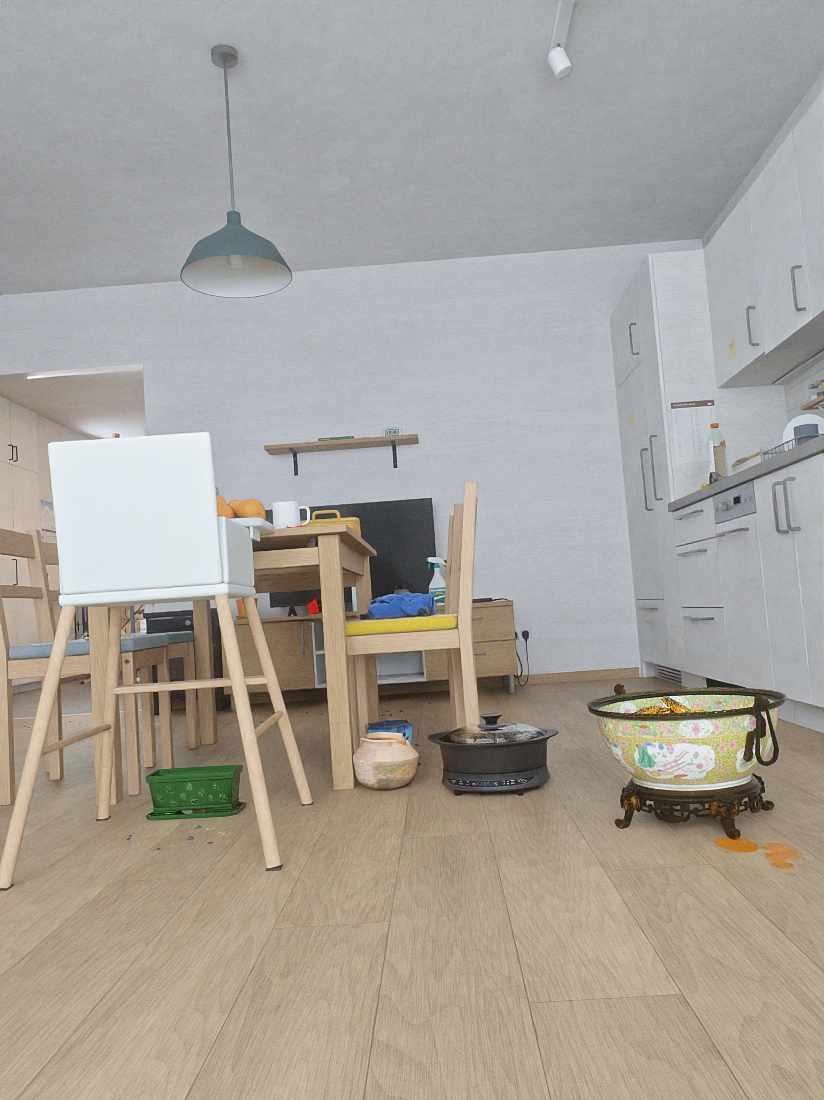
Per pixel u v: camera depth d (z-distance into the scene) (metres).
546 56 3.312
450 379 5.135
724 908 1.320
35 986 1.210
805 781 2.113
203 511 1.830
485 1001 1.068
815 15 3.183
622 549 5.031
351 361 5.160
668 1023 0.982
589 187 4.402
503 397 5.117
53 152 3.734
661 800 1.741
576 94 3.577
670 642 4.286
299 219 4.529
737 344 3.816
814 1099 0.819
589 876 1.515
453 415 5.118
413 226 4.708
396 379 5.144
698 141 4.024
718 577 3.487
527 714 3.706
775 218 3.324
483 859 1.659
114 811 2.332
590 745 2.833
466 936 1.281
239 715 1.774
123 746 3.600
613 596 5.013
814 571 2.600
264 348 5.182
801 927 1.227
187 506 1.829
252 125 3.636
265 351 5.180
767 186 3.377
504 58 3.307
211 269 3.206
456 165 4.087
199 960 1.262
